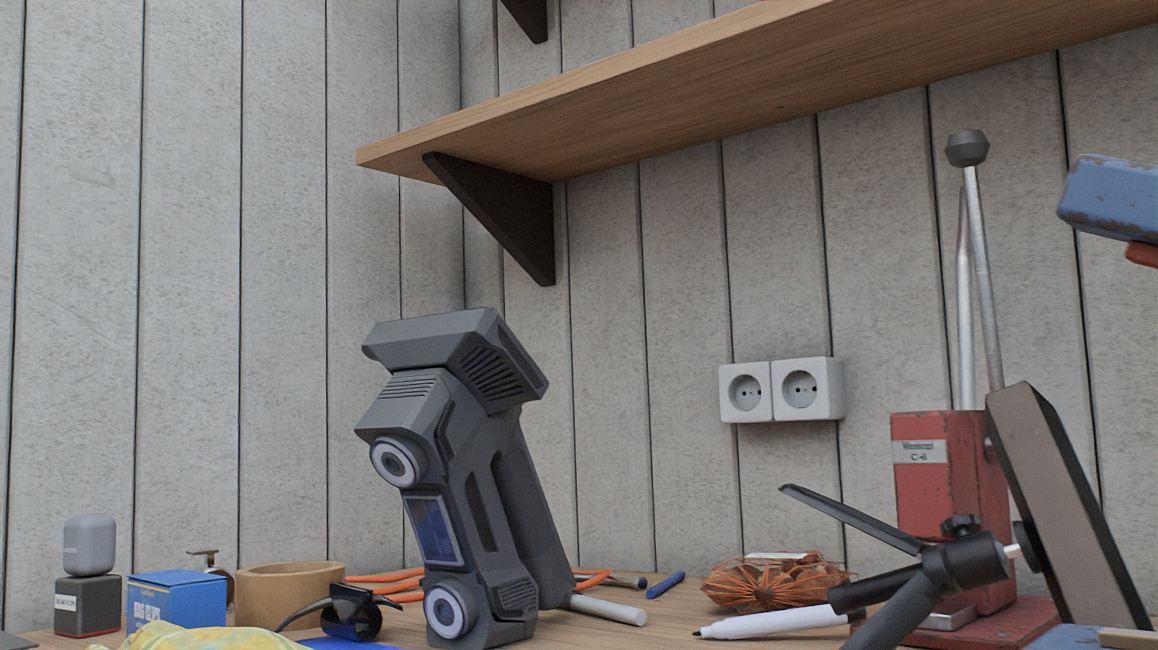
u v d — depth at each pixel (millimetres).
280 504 1085
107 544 836
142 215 998
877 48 841
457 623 706
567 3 1260
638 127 1035
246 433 1061
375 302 1221
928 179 929
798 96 956
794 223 1019
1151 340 796
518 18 1257
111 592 833
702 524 1069
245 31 1116
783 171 1032
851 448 961
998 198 883
